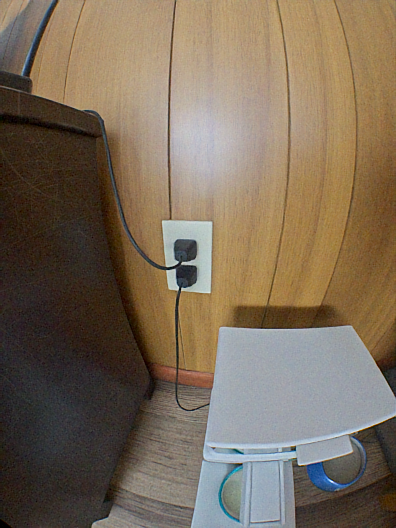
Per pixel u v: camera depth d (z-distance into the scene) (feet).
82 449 0.336
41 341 0.345
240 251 0.757
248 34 0.362
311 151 0.545
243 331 0.620
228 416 0.324
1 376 0.184
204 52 0.428
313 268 0.736
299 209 0.646
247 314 0.892
